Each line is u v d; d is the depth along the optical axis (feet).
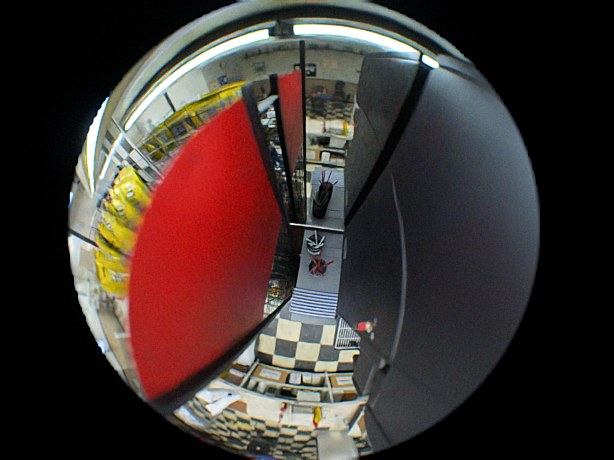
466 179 0.242
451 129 0.245
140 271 0.182
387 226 0.927
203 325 0.438
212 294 0.546
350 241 1.943
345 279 1.860
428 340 0.281
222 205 0.599
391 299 0.686
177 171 0.296
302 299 2.472
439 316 0.289
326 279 2.618
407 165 0.662
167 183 0.268
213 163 0.466
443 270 0.350
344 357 4.196
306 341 4.611
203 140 0.364
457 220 0.306
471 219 0.234
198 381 0.220
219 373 0.374
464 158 0.228
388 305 0.697
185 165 0.323
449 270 0.316
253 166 0.842
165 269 0.284
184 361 0.236
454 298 0.250
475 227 0.214
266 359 4.201
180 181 0.320
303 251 2.842
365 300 1.060
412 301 0.492
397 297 0.631
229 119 0.458
